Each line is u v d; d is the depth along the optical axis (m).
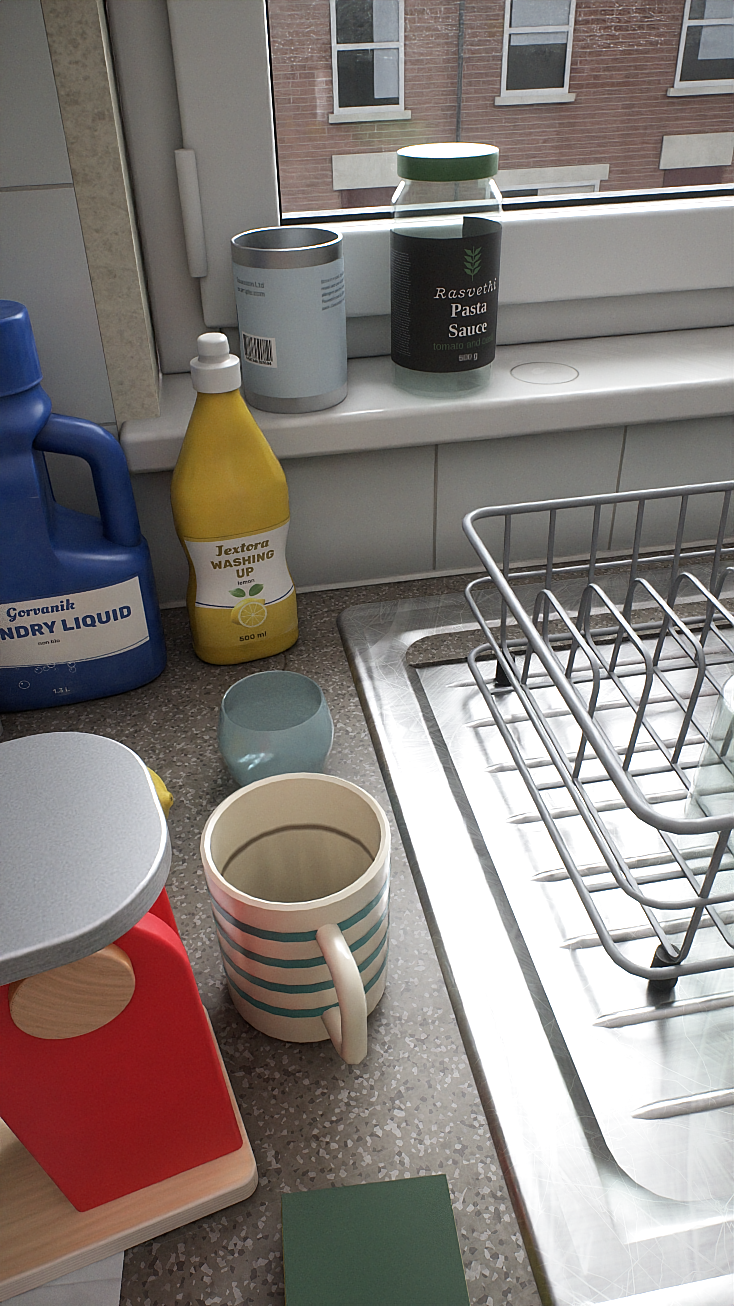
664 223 0.727
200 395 0.587
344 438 0.676
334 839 0.459
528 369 0.734
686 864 0.489
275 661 0.685
